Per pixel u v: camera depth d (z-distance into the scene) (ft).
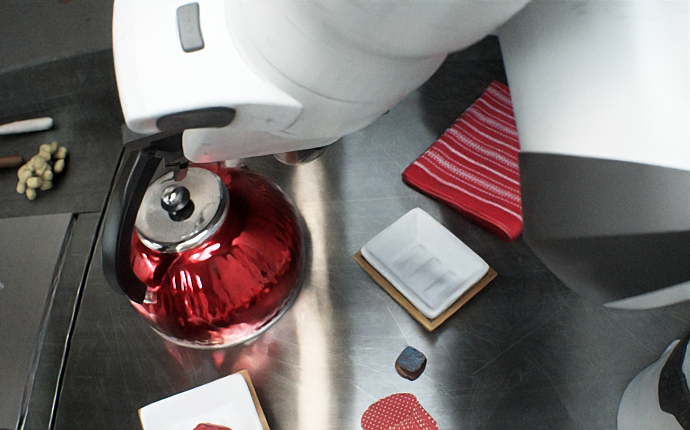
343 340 1.989
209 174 1.951
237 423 1.763
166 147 1.135
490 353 1.887
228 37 0.678
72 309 2.188
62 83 2.928
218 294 1.833
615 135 0.490
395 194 2.361
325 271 2.173
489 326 1.950
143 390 1.940
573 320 1.914
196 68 0.673
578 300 1.959
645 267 0.484
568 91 0.528
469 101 2.655
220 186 1.913
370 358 1.934
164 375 1.971
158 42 0.673
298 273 2.065
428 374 1.871
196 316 1.848
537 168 0.577
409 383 1.860
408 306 1.909
